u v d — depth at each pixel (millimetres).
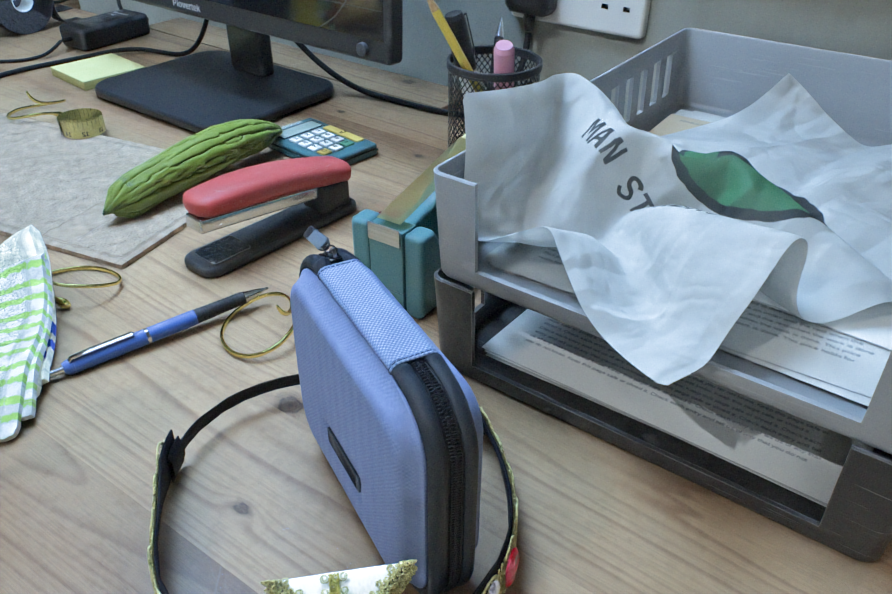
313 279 348
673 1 704
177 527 371
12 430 416
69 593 342
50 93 861
